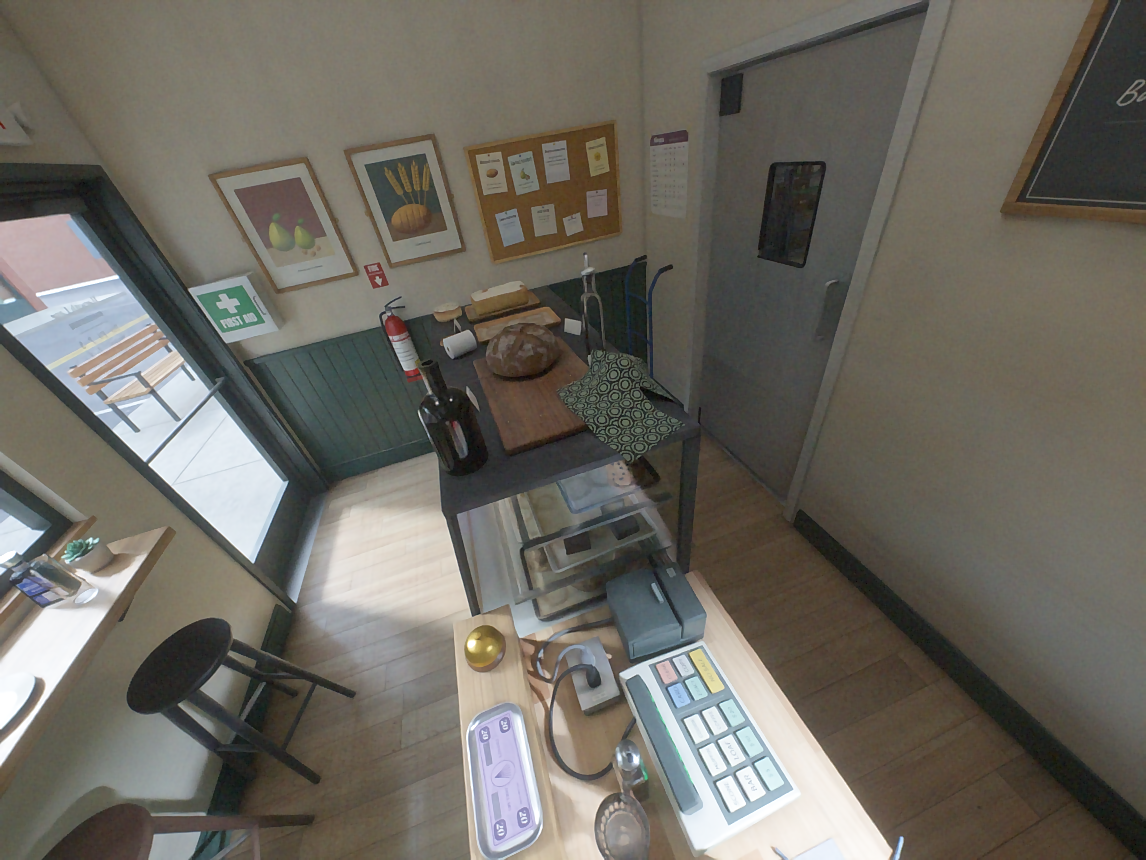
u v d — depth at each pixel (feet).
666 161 7.286
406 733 5.185
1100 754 3.539
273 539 7.643
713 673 2.516
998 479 3.723
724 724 2.273
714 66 5.485
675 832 2.050
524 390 2.894
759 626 5.591
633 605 2.679
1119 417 2.860
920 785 4.054
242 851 4.450
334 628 6.598
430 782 4.723
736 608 5.847
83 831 2.891
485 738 2.084
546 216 8.020
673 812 2.112
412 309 8.282
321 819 4.586
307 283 7.404
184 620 4.912
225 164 6.226
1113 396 2.859
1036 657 3.833
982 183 3.212
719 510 7.356
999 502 3.770
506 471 2.272
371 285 7.804
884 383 4.543
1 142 4.252
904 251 3.931
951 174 3.389
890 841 3.779
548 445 2.409
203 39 5.456
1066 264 2.894
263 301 7.120
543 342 2.971
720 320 7.506
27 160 4.635
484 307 4.480
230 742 4.697
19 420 3.809
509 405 2.753
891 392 4.494
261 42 5.636
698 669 2.535
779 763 2.141
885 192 3.896
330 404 8.868
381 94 6.327
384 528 8.325
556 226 8.191
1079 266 2.834
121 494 4.605
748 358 7.053
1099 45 2.431
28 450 3.811
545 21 6.425
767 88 5.077
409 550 7.730
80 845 2.827
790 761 2.204
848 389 5.028
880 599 5.445
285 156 6.390
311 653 6.297
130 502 4.685
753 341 6.793
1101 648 3.330
